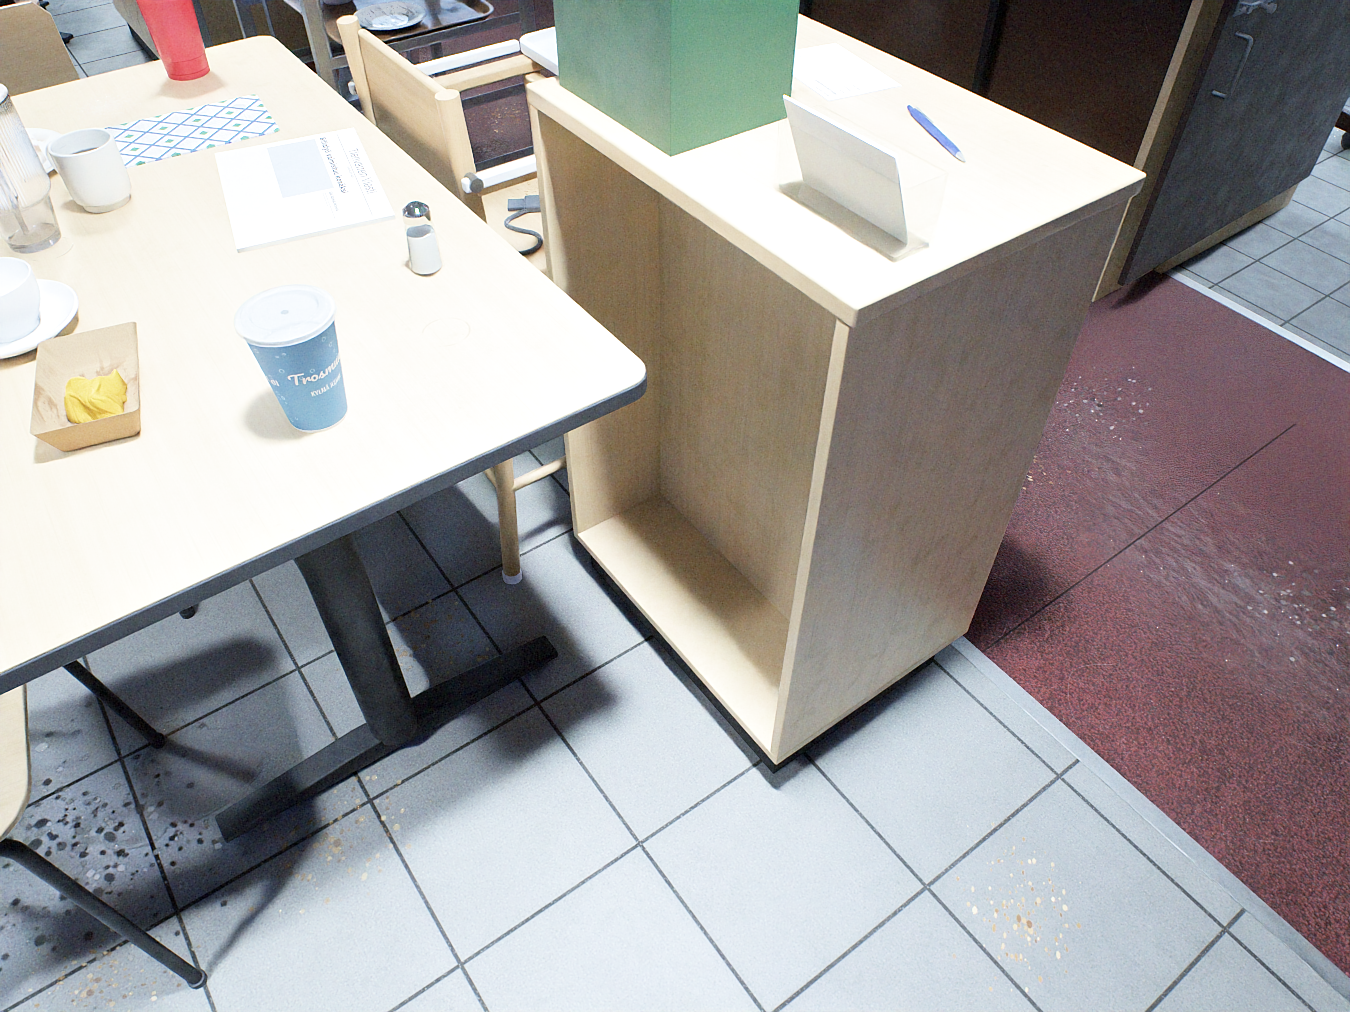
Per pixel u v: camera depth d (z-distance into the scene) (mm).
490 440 959
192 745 1547
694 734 1567
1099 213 1017
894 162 828
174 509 892
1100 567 1814
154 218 1255
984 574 1487
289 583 1780
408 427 972
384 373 1032
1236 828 1454
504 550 1736
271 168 1336
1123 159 2453
